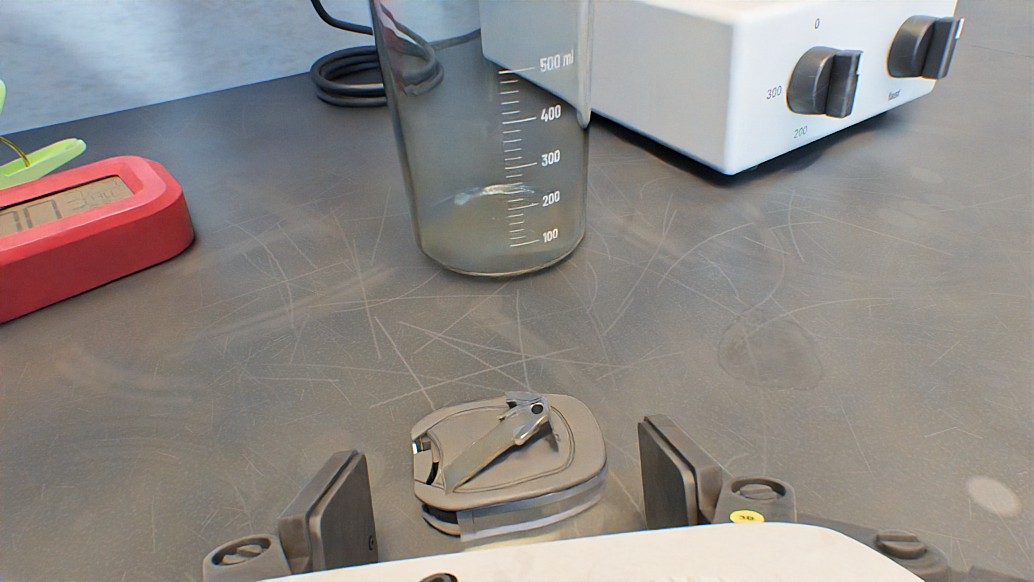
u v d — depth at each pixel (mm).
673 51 302
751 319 231
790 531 74
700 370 211
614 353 219
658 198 309
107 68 430
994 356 210
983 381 201
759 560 66
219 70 470
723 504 97
